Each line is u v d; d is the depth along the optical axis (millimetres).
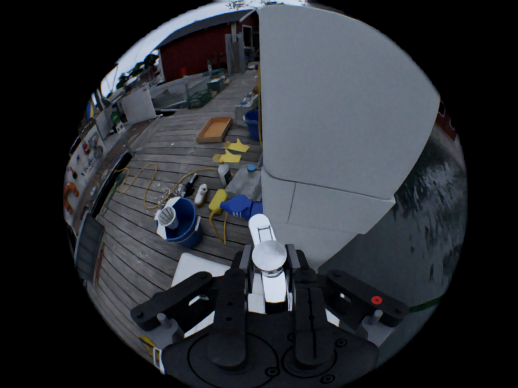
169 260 964
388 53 54
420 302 878
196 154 1573
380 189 192
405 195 1805
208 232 1098
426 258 1213
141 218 1147
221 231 1103
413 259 1261
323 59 90
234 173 1402
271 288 116
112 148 1976
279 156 194
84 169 1310
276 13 56
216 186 1327
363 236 1512
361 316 55
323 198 238
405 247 1372
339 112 129
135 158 1648
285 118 150
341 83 104
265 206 291
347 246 1464
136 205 1225
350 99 114
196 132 1827
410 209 1665
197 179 1377
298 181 222
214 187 1321
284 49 90
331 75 101
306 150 177
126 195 1298
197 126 1918
